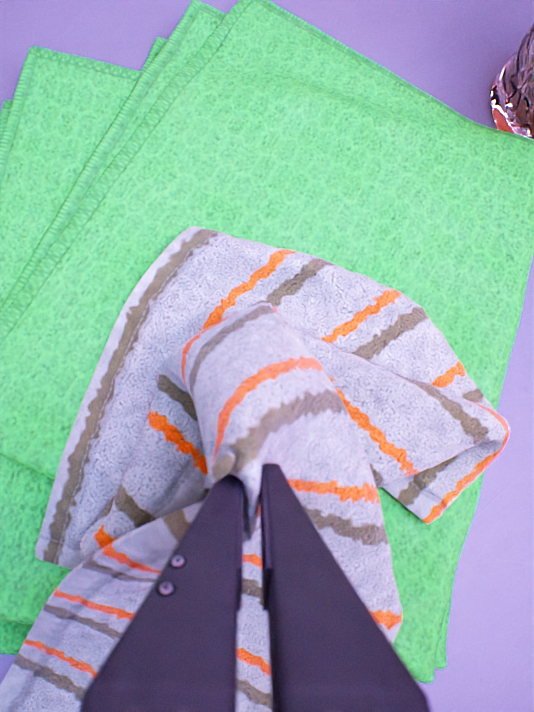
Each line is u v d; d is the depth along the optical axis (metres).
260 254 0.249
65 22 0.306
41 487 0.237
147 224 0.258
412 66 0.330
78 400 0.237
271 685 0.107
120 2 0.313
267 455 0.161
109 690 0.091
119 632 0.219
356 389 0.230
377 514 0.202
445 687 0.265
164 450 0.213
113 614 0.213
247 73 0.289
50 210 0.262
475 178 0.285
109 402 0.237
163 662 0.097
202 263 0.250
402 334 0.251
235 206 0.265
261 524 0.141
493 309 0.272
